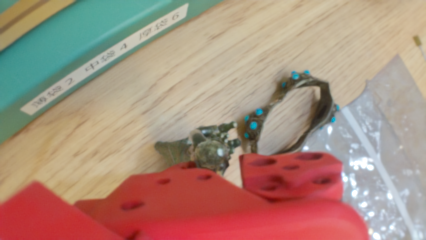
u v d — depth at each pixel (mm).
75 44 169
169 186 57
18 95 160
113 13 176
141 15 180
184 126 228
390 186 248
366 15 277
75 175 209
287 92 224
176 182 59
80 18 172
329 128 247
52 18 169
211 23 246
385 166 251
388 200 246
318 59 257
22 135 207
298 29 259
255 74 244
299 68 252
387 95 264
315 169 55
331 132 247
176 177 62
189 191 53
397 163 253
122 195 55
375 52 270
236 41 247
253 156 125
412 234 245
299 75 226
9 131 187
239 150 232
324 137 245
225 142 139
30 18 161
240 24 250
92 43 172
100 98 221
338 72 258
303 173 54
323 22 265
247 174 58
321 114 244
